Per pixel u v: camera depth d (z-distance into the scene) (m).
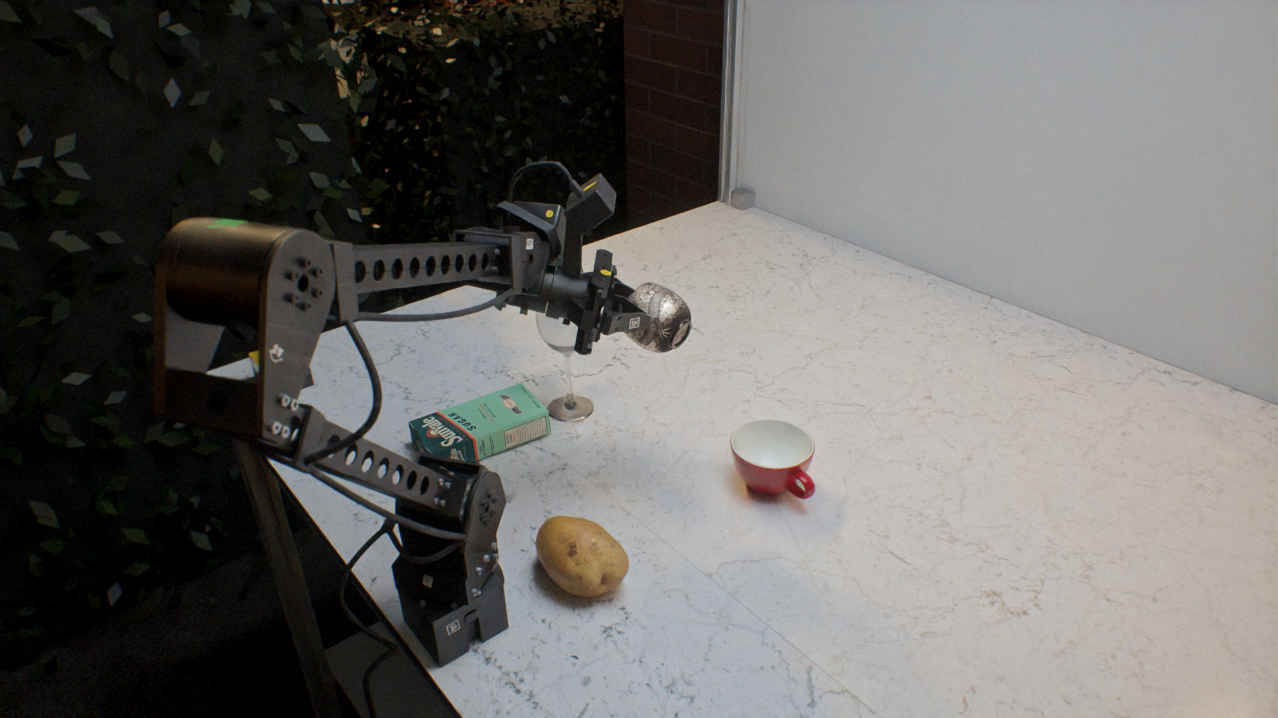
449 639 0.899
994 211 1.538
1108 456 1.190
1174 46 1.238
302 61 1.966
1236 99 1.201
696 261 1.751
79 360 1.910
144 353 1.975
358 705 1.675
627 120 2.548
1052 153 1.424
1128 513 1.091
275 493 1.527
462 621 0.901
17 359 1.833
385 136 3.166
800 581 1.002
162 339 0.558
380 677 1.730
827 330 1.501
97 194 1.810
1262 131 1.190
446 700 0.883
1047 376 1.365
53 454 1.951
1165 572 1.005
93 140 1.768
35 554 2.010
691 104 2.316
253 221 1.969
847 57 1.670
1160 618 0.947
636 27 2.383
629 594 0.991
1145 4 1.248
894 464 1.183
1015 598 0.975
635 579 1.010
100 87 1.741
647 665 0.906
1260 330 1.273
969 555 1.034
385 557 1.048
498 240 0.925
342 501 1.138
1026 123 1.441
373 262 0.679
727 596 0.986
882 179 1.700
